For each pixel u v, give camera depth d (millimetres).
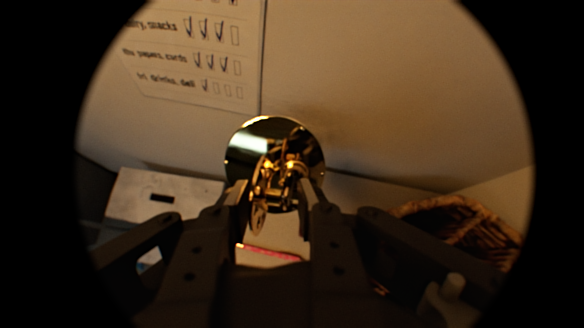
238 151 160
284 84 239
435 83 198
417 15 135
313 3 142
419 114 252
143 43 182
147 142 465
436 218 396
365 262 73
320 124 311
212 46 189
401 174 452
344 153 393
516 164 317
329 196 420
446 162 363
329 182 432
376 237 72
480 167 357
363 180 452
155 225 59
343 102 256
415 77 197
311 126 320
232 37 178
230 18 158
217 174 652
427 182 476
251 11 151
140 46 185
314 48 185
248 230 361
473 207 313
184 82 245
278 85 242
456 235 275
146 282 55
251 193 88
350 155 398
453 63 168
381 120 279
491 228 290
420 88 210
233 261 71
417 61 177
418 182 485
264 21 162
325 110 277
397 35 157
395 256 308
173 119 345
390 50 173
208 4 144
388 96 232
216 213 70
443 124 260
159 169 706
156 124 369
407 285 56
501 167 340
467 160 341
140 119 354
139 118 351
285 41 181
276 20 160
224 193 101
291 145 157
